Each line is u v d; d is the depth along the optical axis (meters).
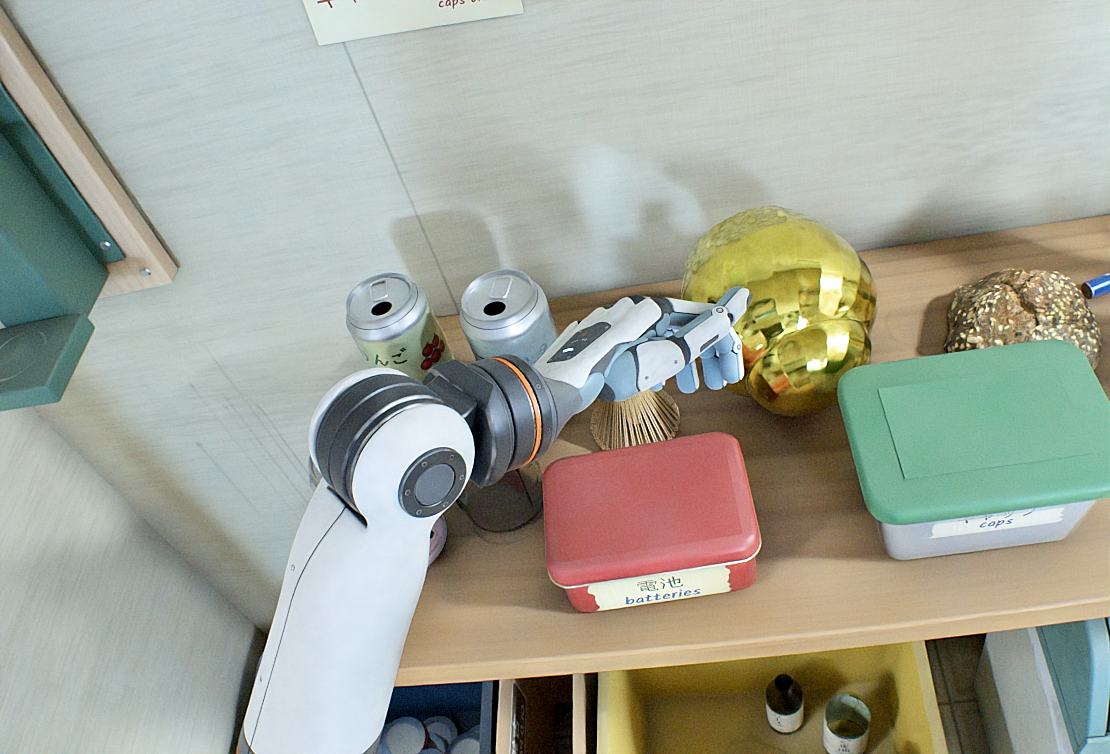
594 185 0.719
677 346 0.497
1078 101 0.645
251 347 0.871
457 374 0.454
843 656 1.235
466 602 0.621
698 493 0.560
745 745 1.276
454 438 0.412
